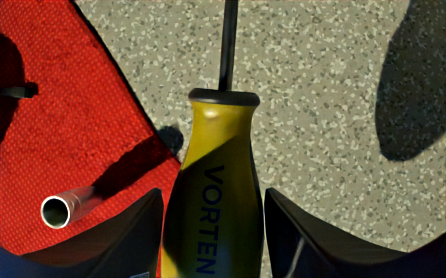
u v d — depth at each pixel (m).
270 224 0.133
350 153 0.248
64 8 0.255
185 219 0.132
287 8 0.246
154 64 0.254
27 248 0.266
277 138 0.251
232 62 0.137
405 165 0.246
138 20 0.253
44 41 0.257
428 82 0.242
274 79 0.249
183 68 0.253
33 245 0.266
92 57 0.255
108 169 0.258
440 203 0.245
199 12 0.250
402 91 0.243
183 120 0.254
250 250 0.135
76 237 0.086
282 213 0.113
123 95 0.255
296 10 0.246
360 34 0.244
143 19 0.253
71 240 0.083
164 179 0.255
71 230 0.263
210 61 0.251
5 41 0.260
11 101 0.262
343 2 0.243
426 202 0.246
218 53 0.251
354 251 0.075
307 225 0.096
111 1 0.254
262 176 0.253
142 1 0.253
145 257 0.114
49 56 0.258
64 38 0.256
